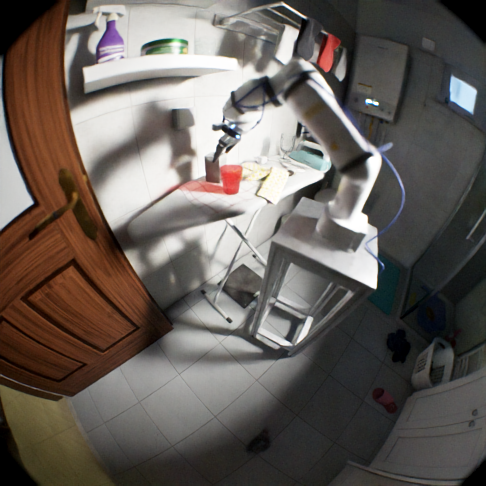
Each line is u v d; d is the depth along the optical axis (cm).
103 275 52.9
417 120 86.2
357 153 26.8
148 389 80.3
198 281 130.1
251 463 55.7
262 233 159.4
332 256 46.7
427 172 103.5
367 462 46.1
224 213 56.5
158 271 95.3
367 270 43.9
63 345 47.1
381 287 141.5
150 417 68.4
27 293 29.6
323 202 144.7
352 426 67.8
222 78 54.4
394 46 45.8
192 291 133.0
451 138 69.4
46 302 36.6
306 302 131.1
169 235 87.8
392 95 76.3
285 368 97.8
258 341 109.6
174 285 112.4
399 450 36.2
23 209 22.7
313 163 92.1
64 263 38.8
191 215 54.6
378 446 52.8
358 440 59.9
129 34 20.8
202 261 120.4
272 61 60.3
